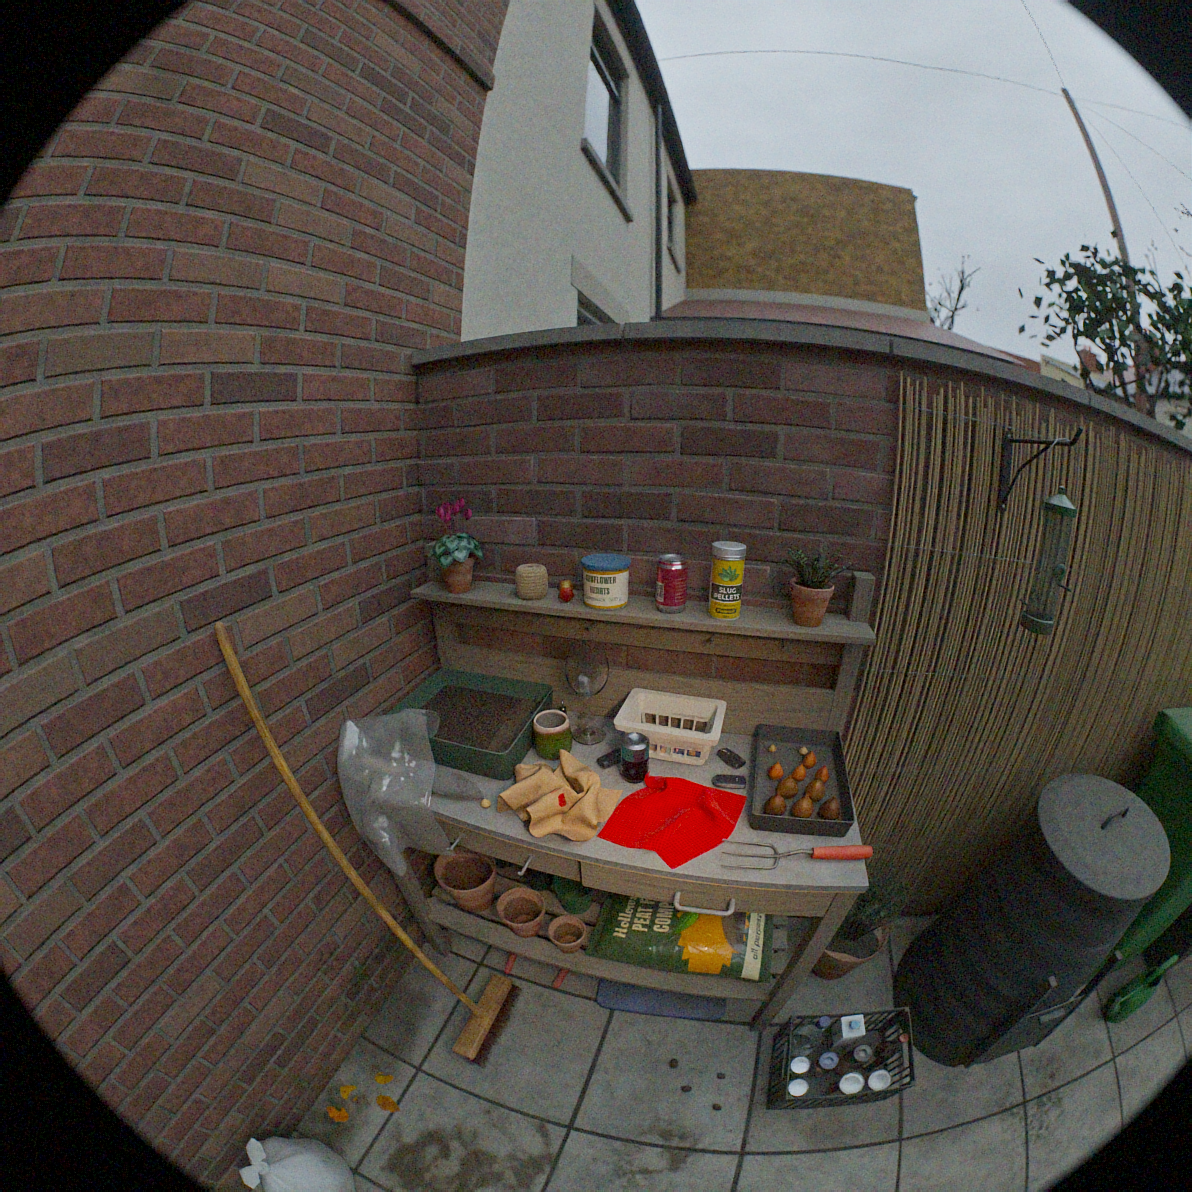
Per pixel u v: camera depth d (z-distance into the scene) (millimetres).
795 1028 833
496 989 961
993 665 897
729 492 973
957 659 935
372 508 991
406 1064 705
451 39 591
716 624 922
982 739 951
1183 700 688
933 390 784
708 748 944
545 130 1332
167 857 412
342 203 635
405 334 982
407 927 1089
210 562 573
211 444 539
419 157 784
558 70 1232
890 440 848
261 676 697
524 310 1561
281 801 718
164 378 409
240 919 531
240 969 478
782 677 1066
